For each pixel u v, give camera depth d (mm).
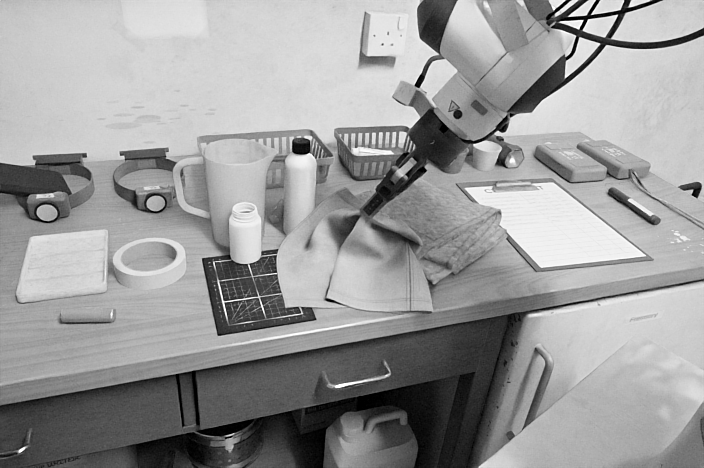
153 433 774
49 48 1010
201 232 928
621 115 1546
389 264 850
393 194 760
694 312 1053
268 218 984
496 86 618
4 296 754
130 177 1076
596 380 766
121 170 1066
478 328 887
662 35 1448
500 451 654
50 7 978
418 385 1329
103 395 711
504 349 964
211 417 795
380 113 1298
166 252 858
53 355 670
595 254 958
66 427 718
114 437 754
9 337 690
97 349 684
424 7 615
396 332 797
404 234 850
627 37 1415
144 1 1020
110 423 739
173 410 764
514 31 580
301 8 1118
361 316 776
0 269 803
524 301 855
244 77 1152
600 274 913
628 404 732
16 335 693
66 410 704
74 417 714
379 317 777
